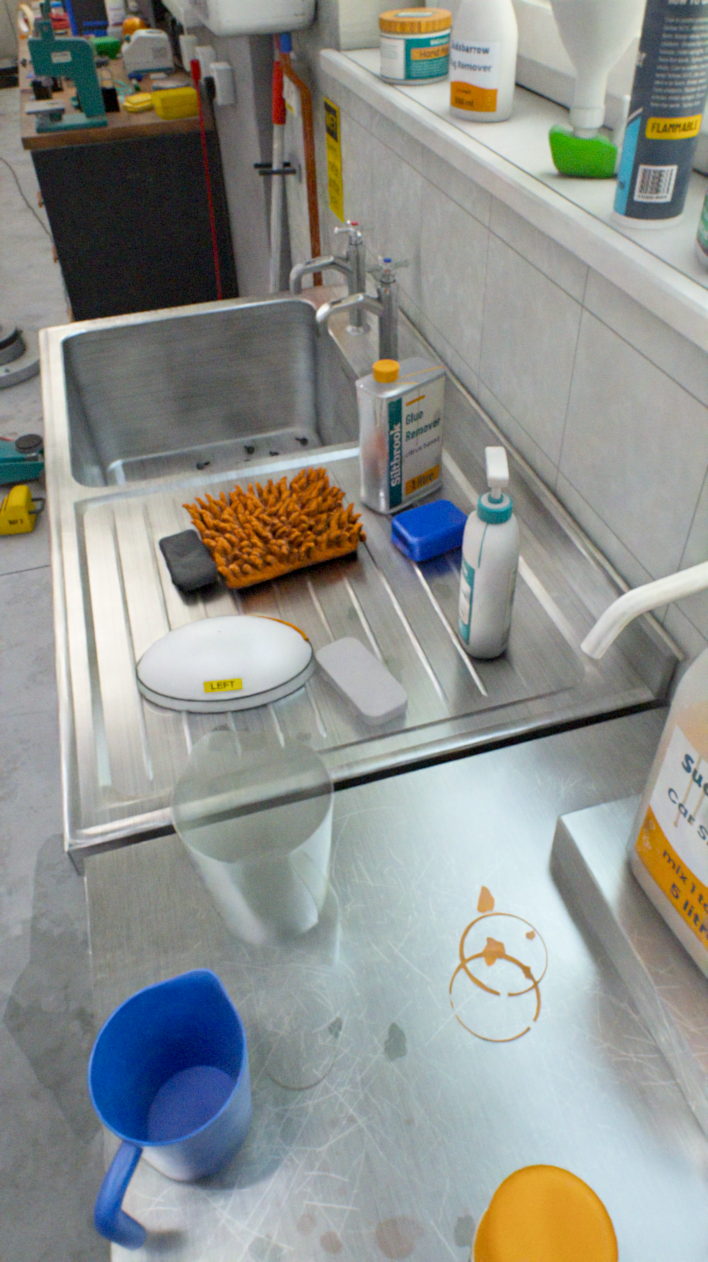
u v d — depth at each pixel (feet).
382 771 2.776
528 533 3.642
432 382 3.541
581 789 2.675
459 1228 1.854
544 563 3.492
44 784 6.455
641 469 2.815
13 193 17.354
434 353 4.427
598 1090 2.044
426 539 3.485
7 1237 4.368
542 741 2.819
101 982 2.283
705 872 1.905
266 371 5.823
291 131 6.449
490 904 2.402
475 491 3.885
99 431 5.717
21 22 12.436
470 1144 1.971
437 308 4.299
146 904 2.445
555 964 2.271
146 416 5.786
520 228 3.260
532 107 3.783
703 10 2.254
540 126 3.548
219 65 7.208
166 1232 1.869
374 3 4.783
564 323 3.095
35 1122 4.755
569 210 2.784
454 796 2.674
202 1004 1.936
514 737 2.859
